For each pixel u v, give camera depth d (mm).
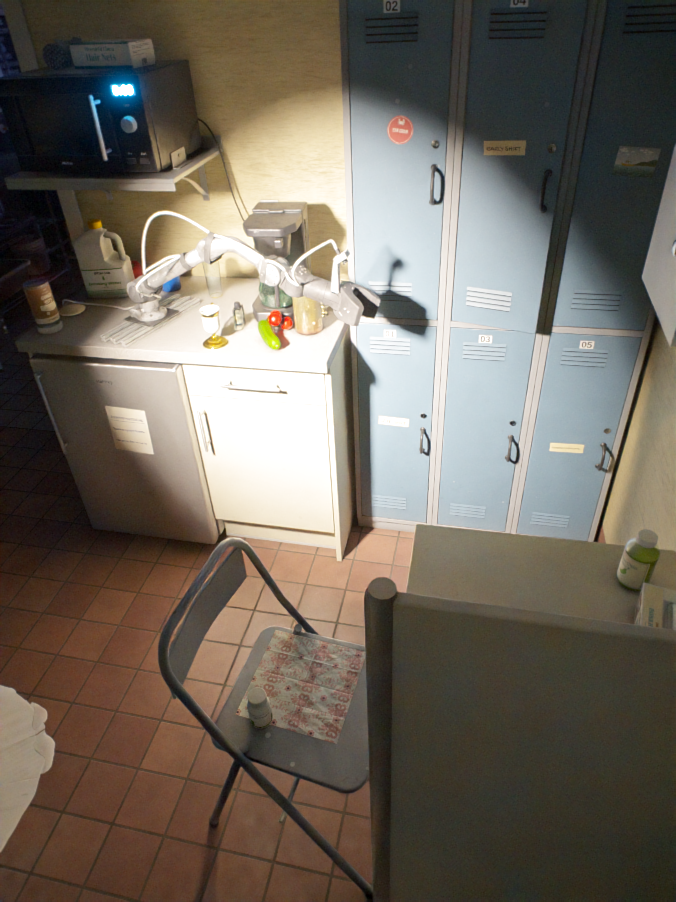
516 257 1800
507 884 1043
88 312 2296
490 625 672
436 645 712
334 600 2338
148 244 2501
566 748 775
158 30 2041
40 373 2175
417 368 2131
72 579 2485
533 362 2026
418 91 1645
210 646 2203
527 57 1522
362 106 1695
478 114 1639
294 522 2417
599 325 1908
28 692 2093
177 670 1351
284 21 1949
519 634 670
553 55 1497
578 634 650
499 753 815
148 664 2157
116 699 2057
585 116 1597
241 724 1482
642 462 1924
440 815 951
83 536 2678
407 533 2597
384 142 1736
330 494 2290
